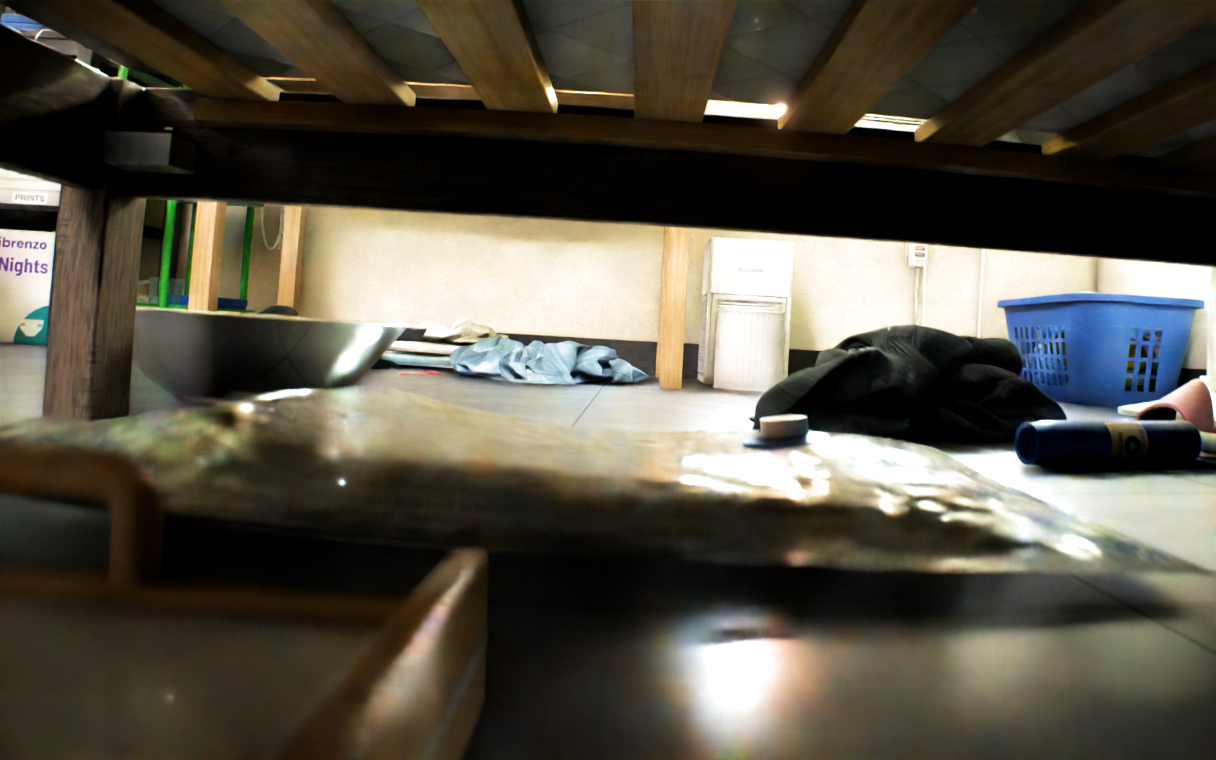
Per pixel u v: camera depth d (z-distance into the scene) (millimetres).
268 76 728
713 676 271
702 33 545
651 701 248
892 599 366
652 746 218
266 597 221
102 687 170
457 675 193
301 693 178
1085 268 2580
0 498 416
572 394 1533
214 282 1815
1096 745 222
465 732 203
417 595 190
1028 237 826
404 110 754
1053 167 803
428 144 782
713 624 324
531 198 788
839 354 1050
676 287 1879
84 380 711
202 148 763
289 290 2280
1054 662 289
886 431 992
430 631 169
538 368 1871
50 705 160
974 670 281
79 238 717
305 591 229
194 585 223
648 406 1368
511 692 246
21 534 355
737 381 1990
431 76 722
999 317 2547
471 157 785
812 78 638
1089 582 397
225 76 669
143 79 2074
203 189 762
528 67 633
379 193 776
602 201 793
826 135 785
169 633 203
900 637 316
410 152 780
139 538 218
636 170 797
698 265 2478
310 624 222
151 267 2341
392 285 2401
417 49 650
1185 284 2115
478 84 682
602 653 285
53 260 1814
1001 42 567
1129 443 831
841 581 394
